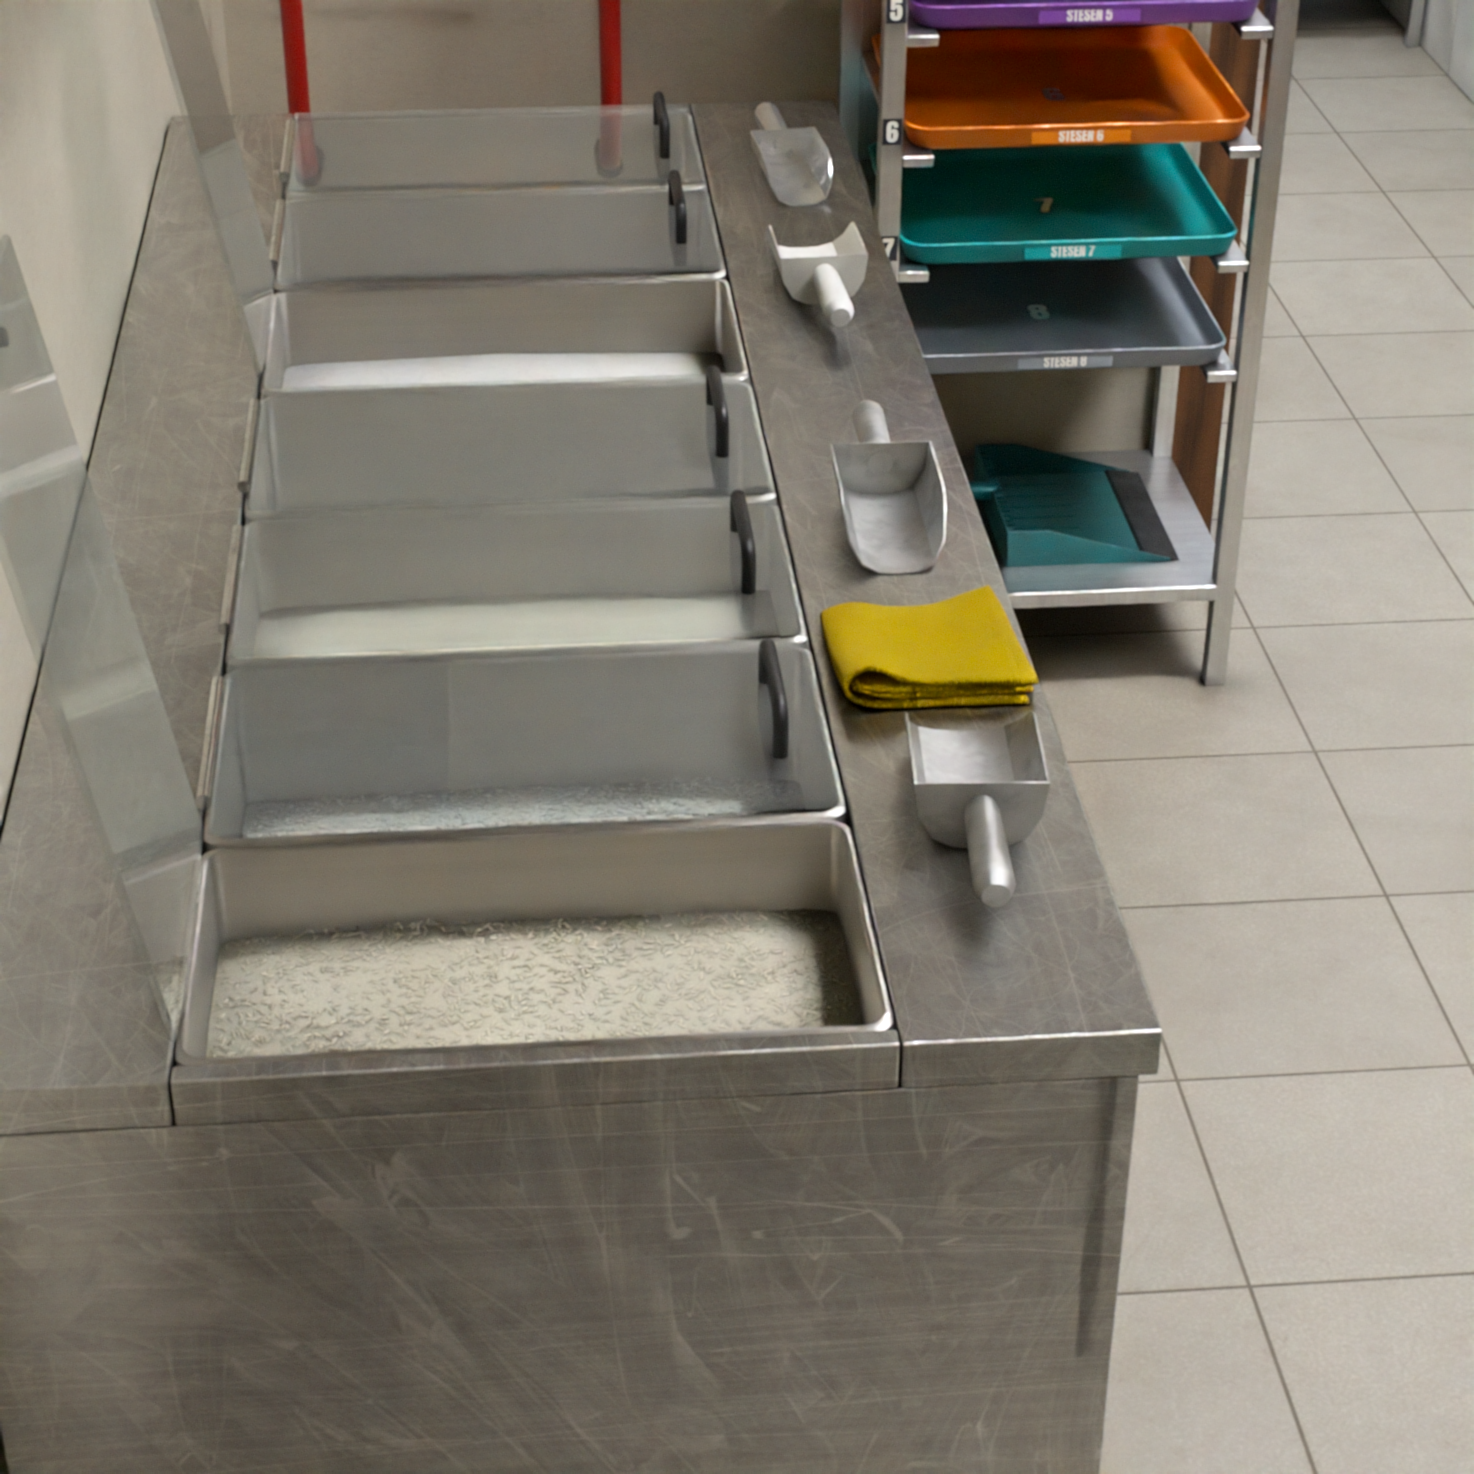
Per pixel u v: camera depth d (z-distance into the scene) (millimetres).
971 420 3728
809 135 2603
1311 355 4364
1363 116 5291
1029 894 1618
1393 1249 2639
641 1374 1606
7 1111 1471
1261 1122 2795
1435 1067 2870
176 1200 1511
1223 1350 2525
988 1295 1598
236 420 2147
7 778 1716
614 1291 1572
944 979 1549
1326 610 3678
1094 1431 1661
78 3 2158
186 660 1839
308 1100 1484
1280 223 4830
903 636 1849
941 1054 1506
